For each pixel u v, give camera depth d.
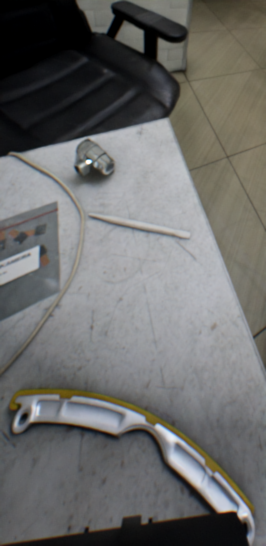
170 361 0.240
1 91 0.730
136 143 0.414
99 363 0.231
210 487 0.192
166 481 0.193
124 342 0.244
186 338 0.254
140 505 0.184
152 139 0.426
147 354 0.241
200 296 0.281
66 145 0.387
